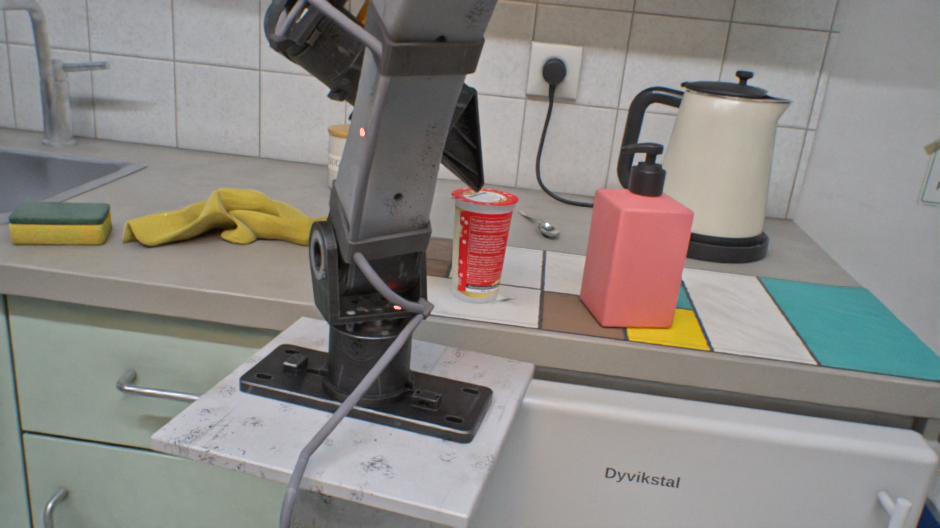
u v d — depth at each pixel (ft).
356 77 2.145
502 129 4.224
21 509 3.051
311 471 1.683
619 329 2.570
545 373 2.634
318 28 2.033
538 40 4.051
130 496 2.969
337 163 3.847
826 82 3.959
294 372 2.008
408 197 1.749
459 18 1.446
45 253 2.743
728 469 2.439
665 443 2.434
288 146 4.392
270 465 1.691
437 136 1.679
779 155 4.103
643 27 3.972
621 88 4.083
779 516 2.473
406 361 1.936
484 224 2.550
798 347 2.566
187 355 2.736
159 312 2.617
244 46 4.236
